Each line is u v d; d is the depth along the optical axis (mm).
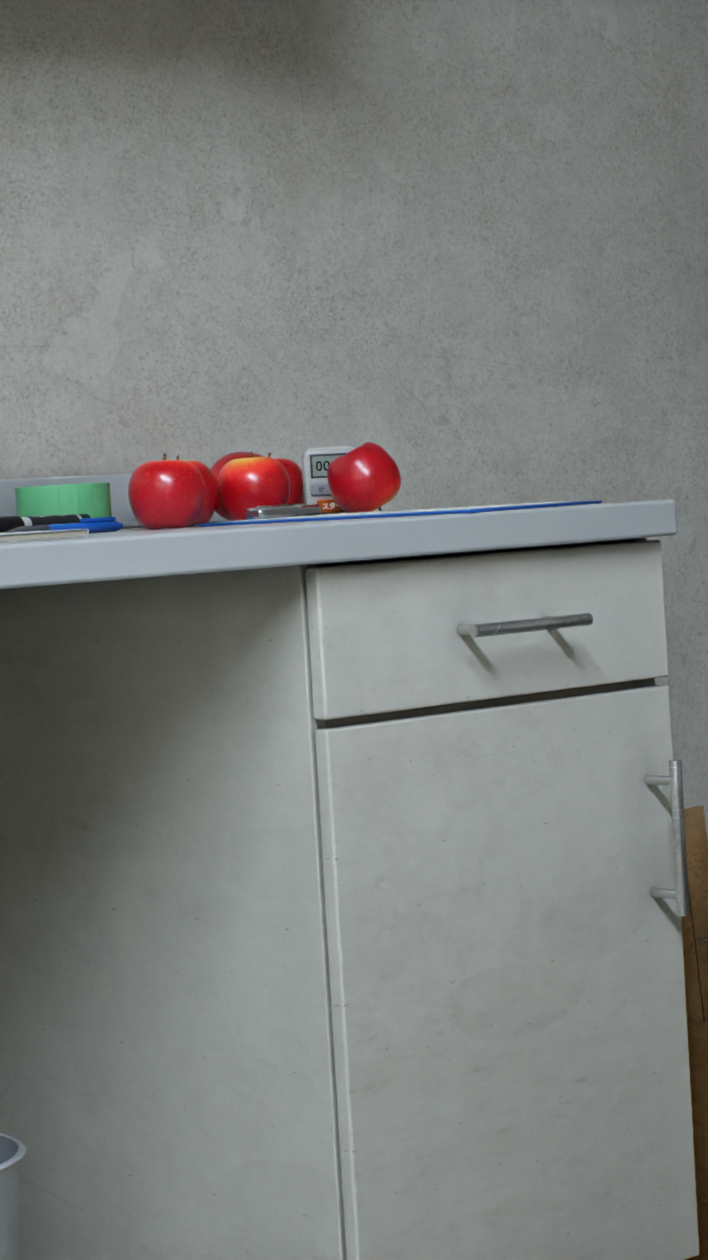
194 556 2401
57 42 3098
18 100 3064
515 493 3554
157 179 3187
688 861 3557
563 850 2719
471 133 3506
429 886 2605
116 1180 2808
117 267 3151
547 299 3592
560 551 2717
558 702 2715
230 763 2624
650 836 2799
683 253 3759
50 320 3091
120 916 2769
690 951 3042
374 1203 2560
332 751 2528
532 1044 2691
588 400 3640
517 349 3557
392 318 3419
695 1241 2841
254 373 3279
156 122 3187
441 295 3472
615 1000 2766
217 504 3033
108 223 3143
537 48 3581
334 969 2540
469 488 3502
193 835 2674
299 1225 2601
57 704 2820
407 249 3435
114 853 2769
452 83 3485
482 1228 2648
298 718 2547
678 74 3753
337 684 2532
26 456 3070
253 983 2624
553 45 3600
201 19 3229
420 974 2597
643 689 2793
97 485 2943
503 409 3541
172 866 2701
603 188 3659
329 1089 2555
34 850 2869
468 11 3503
